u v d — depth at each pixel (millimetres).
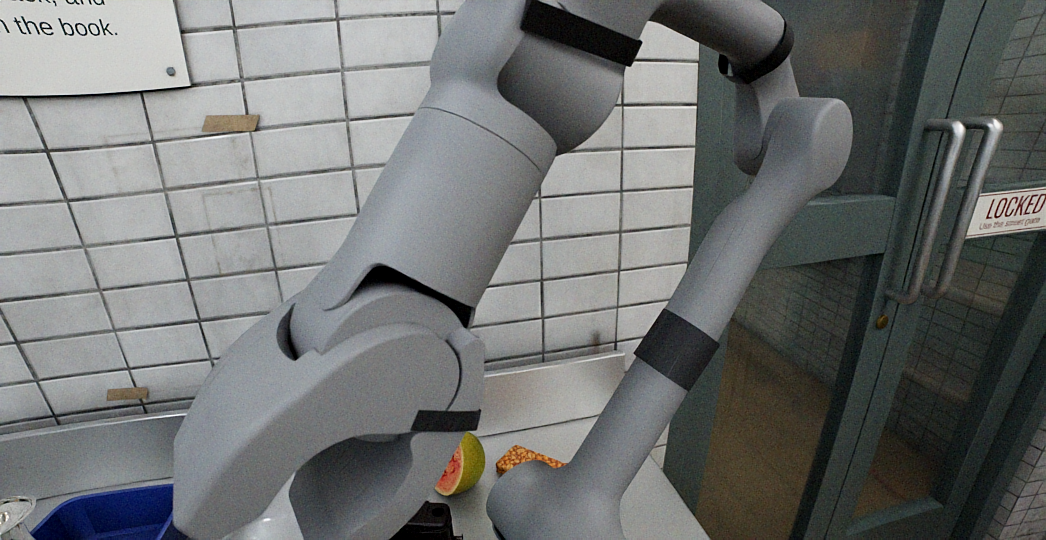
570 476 333
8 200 430
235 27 426
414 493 197
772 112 337
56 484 506
